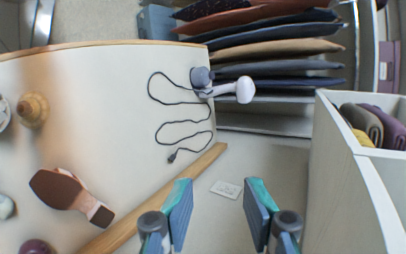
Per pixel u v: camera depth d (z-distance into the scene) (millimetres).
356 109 285
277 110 1189
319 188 262
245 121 1158
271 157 703
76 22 822
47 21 570
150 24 1157
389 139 187
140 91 469
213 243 356
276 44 597
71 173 288
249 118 1214
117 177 418
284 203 433
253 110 1325
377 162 98
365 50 523
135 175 473
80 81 313
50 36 690
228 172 656
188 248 349
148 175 517
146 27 1193
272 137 905
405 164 76
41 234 220
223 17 810
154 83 512
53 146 267
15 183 186
